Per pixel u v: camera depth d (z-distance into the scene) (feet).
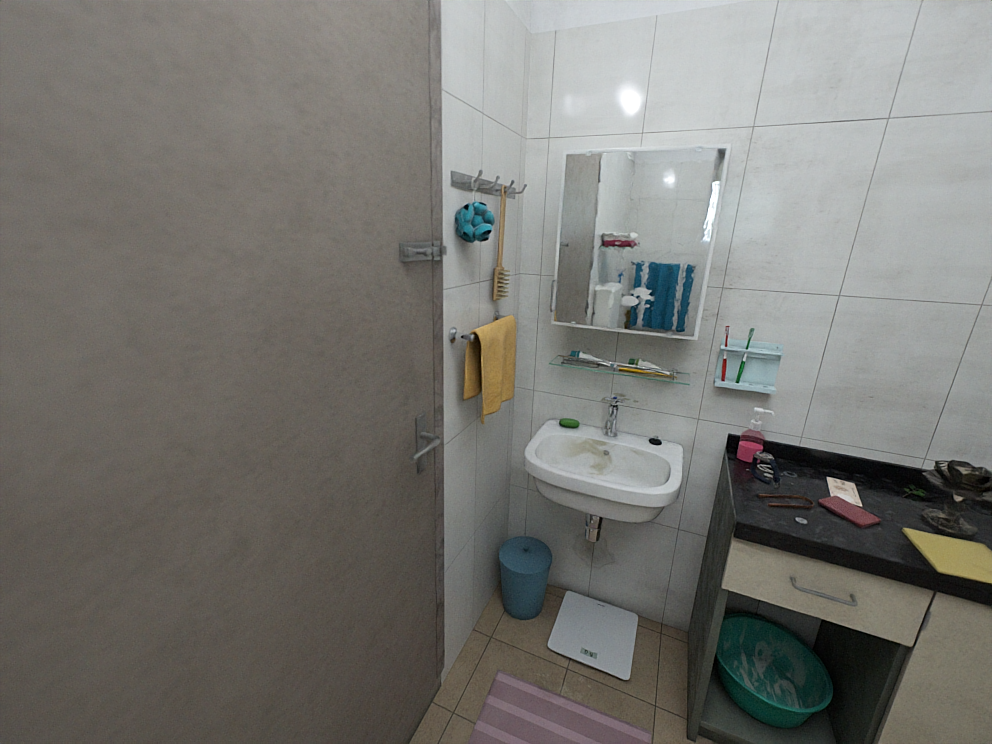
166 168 1.645
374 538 3.238
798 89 3.904
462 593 5.148
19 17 1.267
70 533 1.544
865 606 3.470
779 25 3.846
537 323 5.434
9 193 1.293
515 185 4.818
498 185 4.387
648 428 5.226
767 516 3.710
